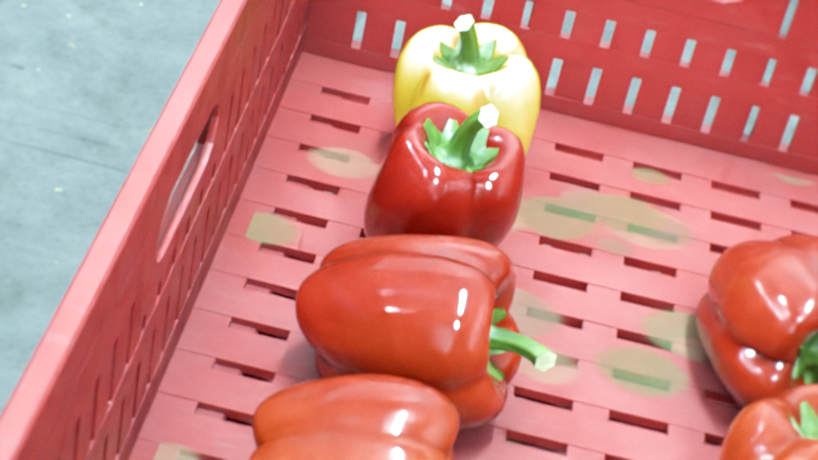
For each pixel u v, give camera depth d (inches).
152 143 24.79
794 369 30.27
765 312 29.87
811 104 37.47
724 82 37.51
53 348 21.02
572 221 35.31
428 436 25.55
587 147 37.74
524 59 34.21
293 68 37.87
